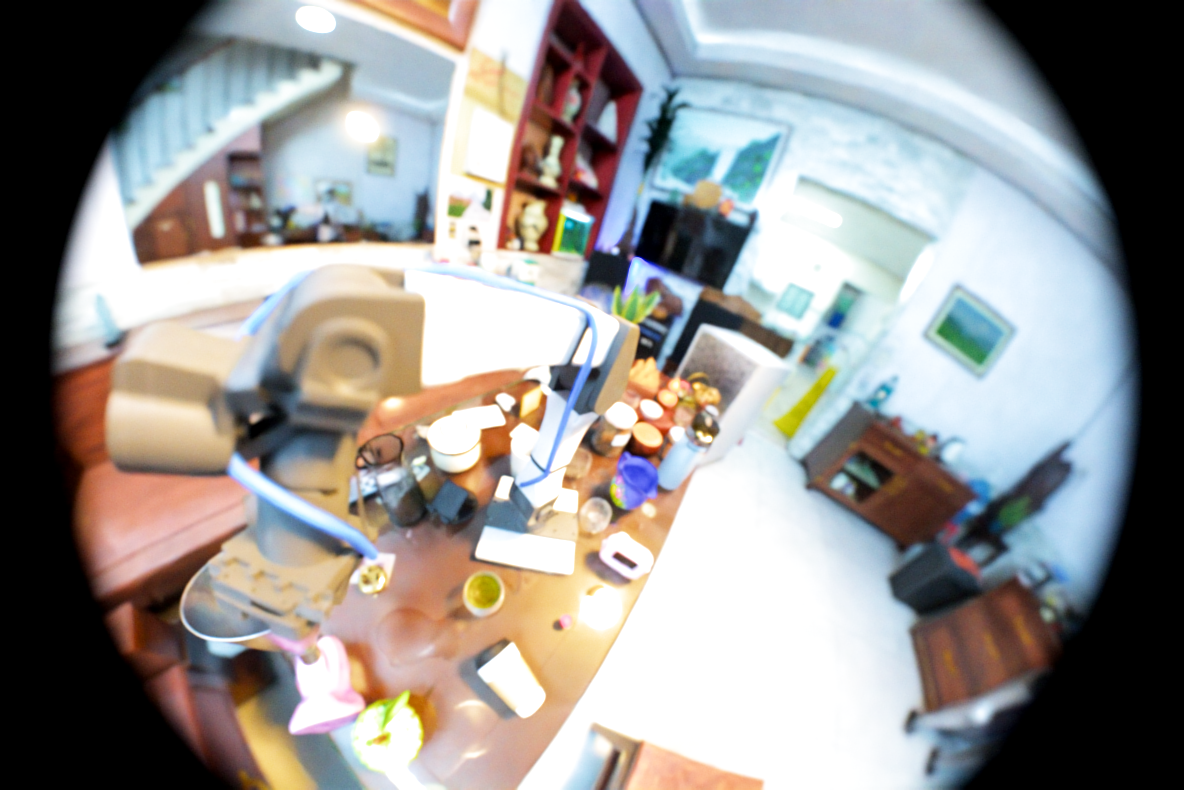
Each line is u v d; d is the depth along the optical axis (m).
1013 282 0.694
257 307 0.534
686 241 1.990
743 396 1.249
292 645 0.104
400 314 0.099
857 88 0.819
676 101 1.618
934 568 0.796
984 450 1.033
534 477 0.365
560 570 0.427
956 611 0.568
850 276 4.087
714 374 1.403
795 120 1.237
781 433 2.448
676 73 1.487
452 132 0.833
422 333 0.112
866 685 0.557
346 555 0.118
